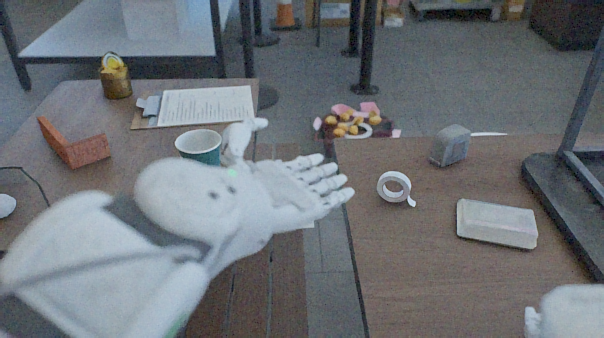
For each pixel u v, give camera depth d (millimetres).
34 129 1281
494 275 799
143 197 330
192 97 1428
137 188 339
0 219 984
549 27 3754
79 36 3291
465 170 1042
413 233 879
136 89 1481
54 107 1384
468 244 857
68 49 3094
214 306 1140
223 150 480
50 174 1112
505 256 835
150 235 311
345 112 2705
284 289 1181
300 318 1111
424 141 1138
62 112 1359
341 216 2106
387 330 710
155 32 3222
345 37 3971
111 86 1402
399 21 4176
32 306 260
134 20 3176
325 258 1897
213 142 1032
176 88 1488
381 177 936
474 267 813
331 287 1776
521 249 849
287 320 1106
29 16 4416
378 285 778
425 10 4201
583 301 364
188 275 293
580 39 3596
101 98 1431
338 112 2869
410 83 3232
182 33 3304
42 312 264
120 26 3462
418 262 820
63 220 284
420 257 830
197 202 339
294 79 3299
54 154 1182
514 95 3069
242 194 379
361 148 1112
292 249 1294
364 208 935
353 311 1688
